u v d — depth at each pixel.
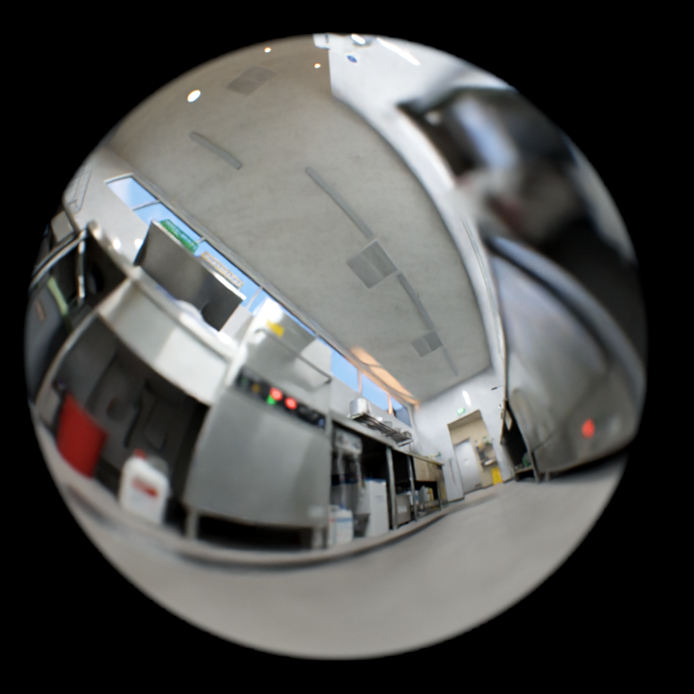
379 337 3.579
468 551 0.268
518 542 0.141
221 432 0.646
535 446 0.664
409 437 3.157
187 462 0.576
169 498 0.645
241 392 0.820
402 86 0.347
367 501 1.210
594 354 0.141
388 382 4.515
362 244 2.446
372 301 3.070
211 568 0.177
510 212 0.195
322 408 1.229
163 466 0.458
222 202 1.897
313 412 1.129
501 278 0.523
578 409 0.245
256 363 0.992
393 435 2.990
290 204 2.047
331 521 0.880
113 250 0.421
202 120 0.814
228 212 2.017
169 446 0.870
